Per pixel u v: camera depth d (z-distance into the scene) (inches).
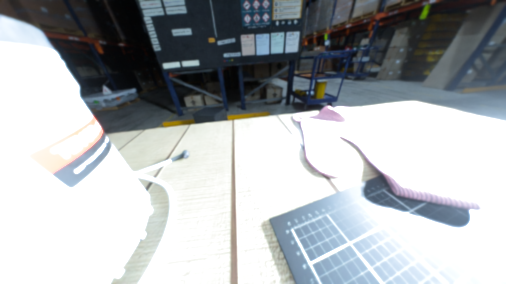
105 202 4.26
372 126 12.83
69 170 3.41
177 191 7.94
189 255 5.19
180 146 12.38
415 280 4.03
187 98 107.08
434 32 138.10
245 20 74.20
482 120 12.22
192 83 274.48
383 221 5.57
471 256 4.35
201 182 8.41
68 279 3.40
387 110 15.89
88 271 3.79
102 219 4.12
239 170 9.08
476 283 3.82
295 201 6.82
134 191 5.76
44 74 3.10
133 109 133.55
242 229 5.87
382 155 8.98
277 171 8.72
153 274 4.76
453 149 9.14
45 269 3.00
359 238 5.13
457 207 5.61
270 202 6.88
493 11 86.84
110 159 4.83
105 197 4.28
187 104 109.79
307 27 304.09
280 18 75.03
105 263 4.20
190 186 8.20
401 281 4.05
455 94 99.79
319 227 5.59
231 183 8.16
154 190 8.13
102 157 4.45
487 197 5.98
